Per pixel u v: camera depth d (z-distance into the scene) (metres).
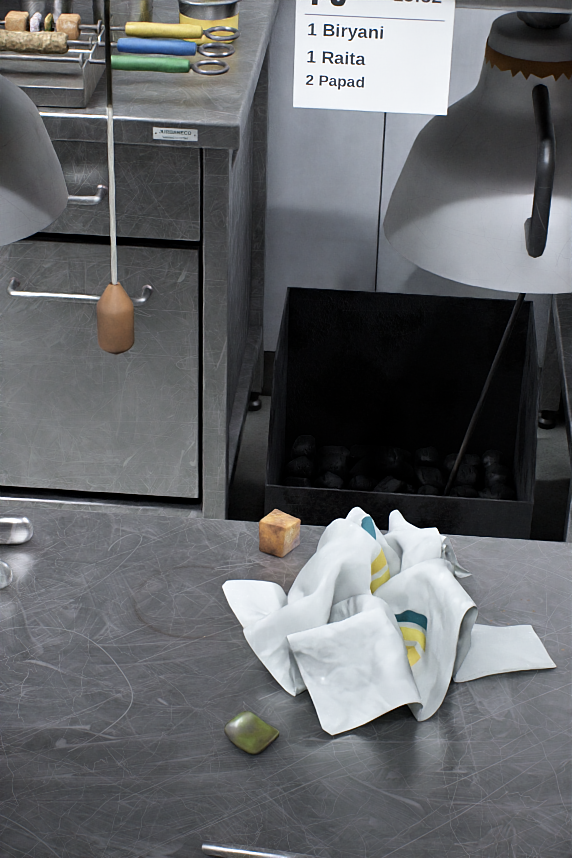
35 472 2.803
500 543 1.575
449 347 3.057
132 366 2.689
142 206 2.536
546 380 3.363
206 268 2.578
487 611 1.487
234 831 1.256
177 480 2.788
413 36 0.848
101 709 1.367
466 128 1.056
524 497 2.871
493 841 1.254
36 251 2.602
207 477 2.764
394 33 0.848
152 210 2.538
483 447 3.154
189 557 1.545
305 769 1.314
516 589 1.515
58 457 2.785
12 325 2.670
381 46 0.851
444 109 0.865
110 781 1.297
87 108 2.480
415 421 3.138
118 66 2.477
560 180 1.029
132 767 1.311
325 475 3.031
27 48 2.548
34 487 2.818
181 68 2.471
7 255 2.609
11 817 1.262
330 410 3.141
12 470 2.804
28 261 2.612
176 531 1.579
